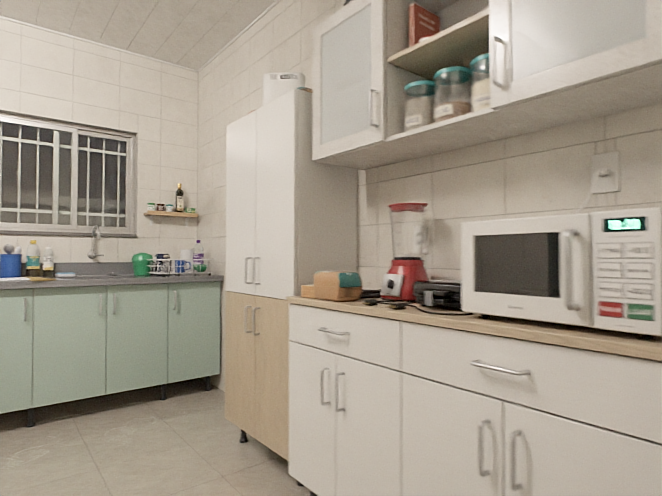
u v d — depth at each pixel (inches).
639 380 32.65
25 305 98.87
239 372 89.63
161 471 81.62
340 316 60.53
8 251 109.35
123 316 113.39
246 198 88.17
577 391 36.10
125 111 134.05
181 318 123.06
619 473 33.59
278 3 107.86
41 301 102.04
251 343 85.71
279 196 78.14
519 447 39.96
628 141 48.21
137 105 136.31
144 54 136.91
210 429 101.50
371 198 80.66
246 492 74.46
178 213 139.75
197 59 140.47
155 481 77.99
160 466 83.57
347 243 81.91
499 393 41.61
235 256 91.76
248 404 86.38
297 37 100.93
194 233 147.44
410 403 50.34
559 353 37.28
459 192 65.57
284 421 75.88
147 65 138.40
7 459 86.11
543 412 38.55
